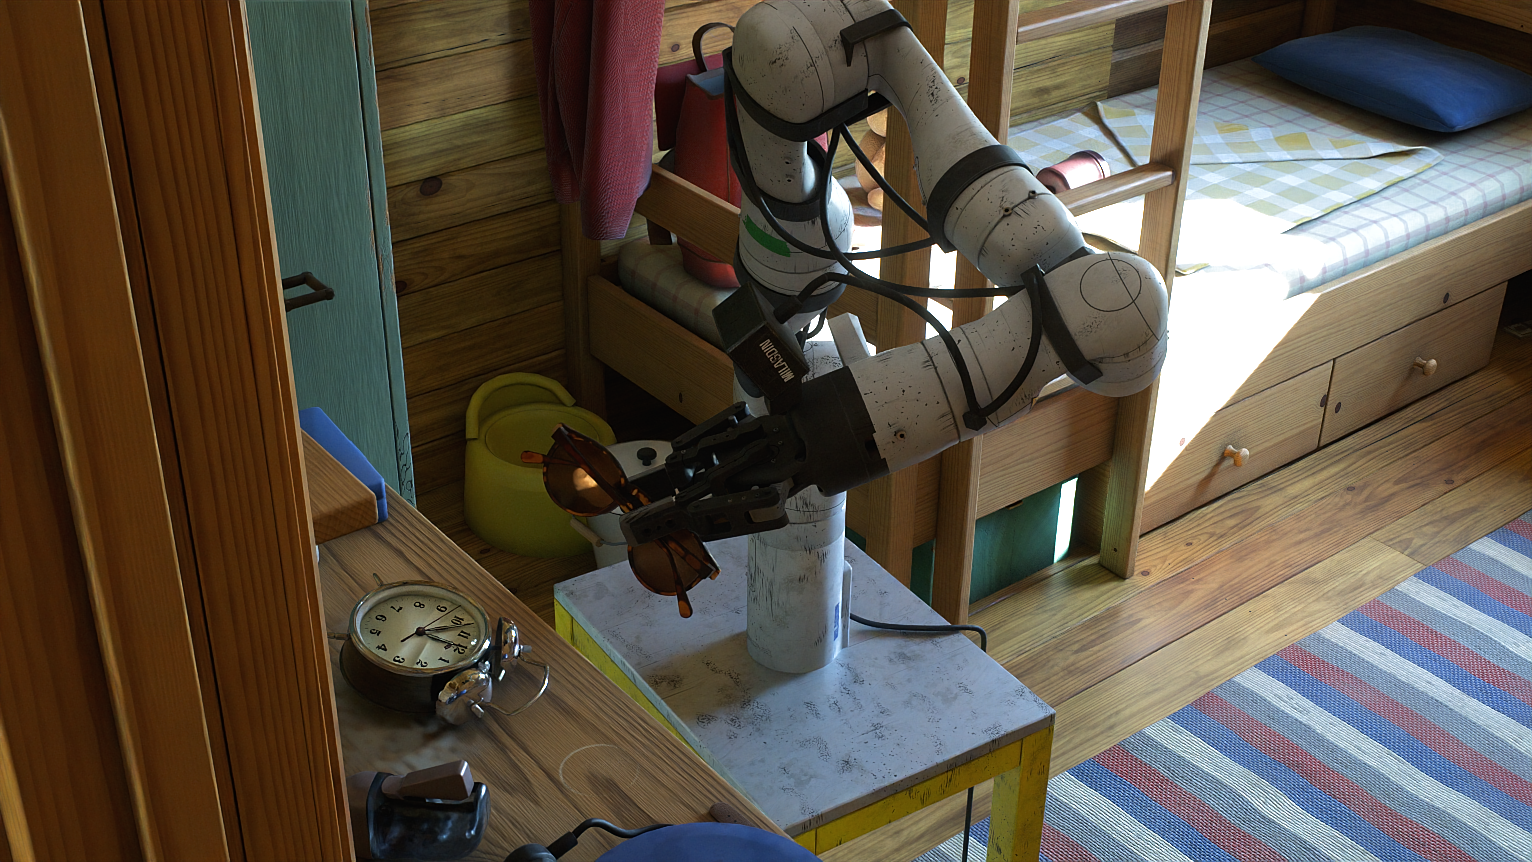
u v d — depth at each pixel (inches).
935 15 92.31
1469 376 146.22
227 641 23.62
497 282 125.57
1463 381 145.48
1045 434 113.04
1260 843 99.47
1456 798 102.83
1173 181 107.00
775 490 44.63
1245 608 118.52
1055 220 47.20
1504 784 103.91
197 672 23.52
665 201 116.36
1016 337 45.60
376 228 74.31
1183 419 122.05
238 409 22.34
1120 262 45.36
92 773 23.15
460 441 129.11
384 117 115.00
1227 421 125.80
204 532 22.75
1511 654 114.41
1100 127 147.34
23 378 20.47
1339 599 119.53
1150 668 112.93
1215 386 122.86
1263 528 126.78
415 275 121.17
